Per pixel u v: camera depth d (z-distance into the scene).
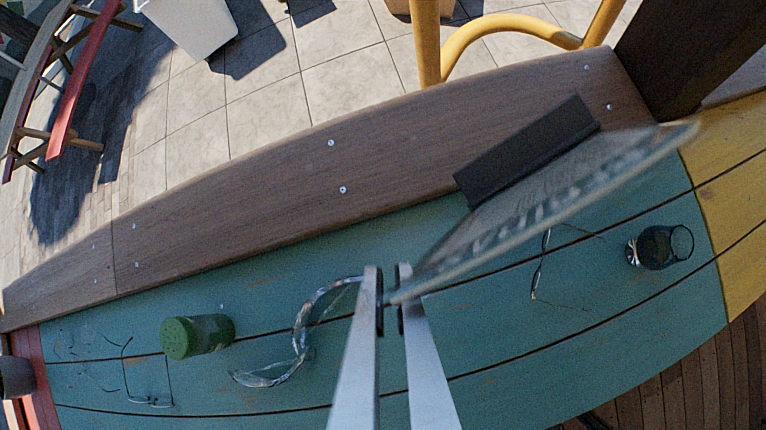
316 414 0.429
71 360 0.526
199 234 0.468
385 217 0.479
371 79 1.630
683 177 0.411
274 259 0.492
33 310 0.527
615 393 0.365
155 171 1.757
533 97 0.431
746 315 1.012
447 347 0.425
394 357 0.433
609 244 0.416
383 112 0.461
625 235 0.414
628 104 0.405
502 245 0.081
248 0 1.970
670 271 0.387
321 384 0.439
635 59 0.386
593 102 0.415
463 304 0.435
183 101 1.842
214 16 1.536
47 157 1.462
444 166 0.429
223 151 1.686
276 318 0.471
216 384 0.462
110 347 0.512
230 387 0.457
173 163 1.740
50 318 0.528
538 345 0.405
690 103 0.374
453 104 0.447
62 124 1.491
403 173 0.436
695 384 1.014
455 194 0.470
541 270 0.427
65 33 2.657
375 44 1.684
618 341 0.383
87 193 1.874
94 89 2.145
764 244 0.347
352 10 1.767
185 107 1.825
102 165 1.894
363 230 0.480
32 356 0.561
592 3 1.545
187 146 1.746
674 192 0.410
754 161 0.381
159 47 2.058
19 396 0.457
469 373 0.417
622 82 0.413
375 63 1.650
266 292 0.482
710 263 0.373
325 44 1.734
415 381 0.079
